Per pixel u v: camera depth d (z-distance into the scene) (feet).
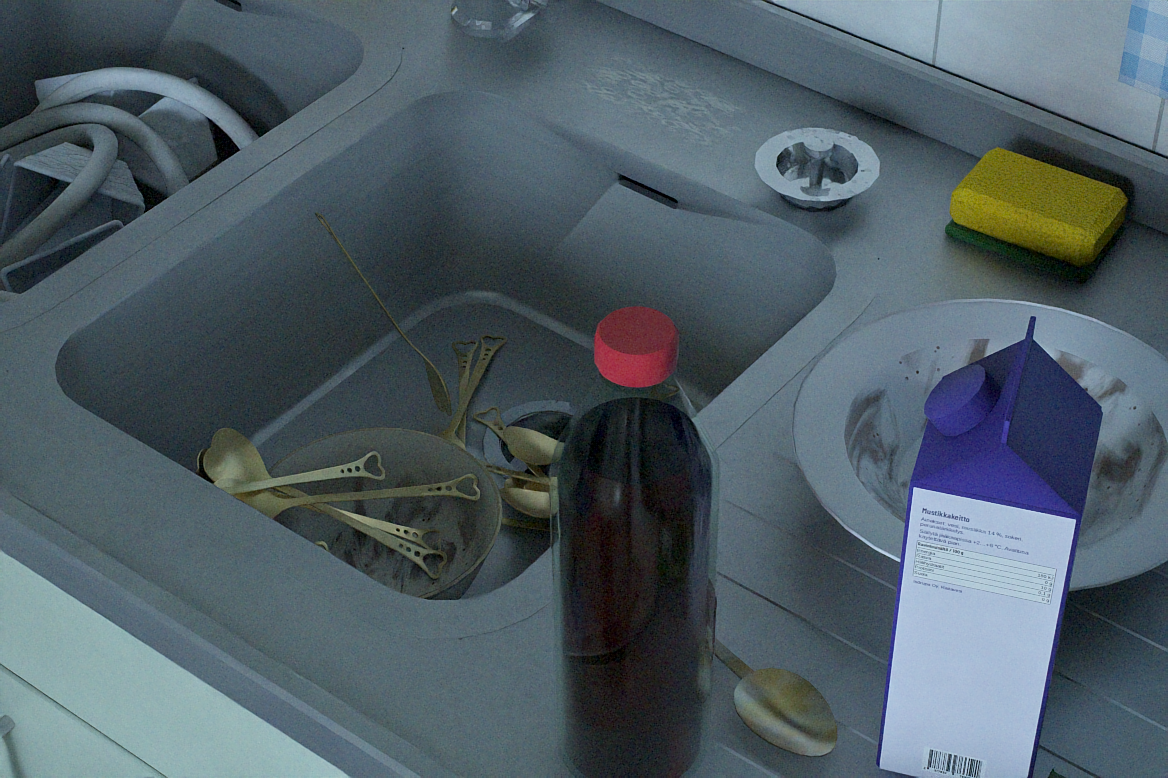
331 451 4.513
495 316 5.101
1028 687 3.249
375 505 4.554
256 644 3.662
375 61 4.922
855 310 4.281
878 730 3.521
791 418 4.059
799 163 4.598
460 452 4.473
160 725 4.091
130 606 3.742
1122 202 4.370
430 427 4.827
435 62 4.922
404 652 3.647
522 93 4.827
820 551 3.811
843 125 4.735
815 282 4.498
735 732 3.520
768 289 4.605
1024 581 3.119
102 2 5.541
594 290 4.939
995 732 3.330
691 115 4.766
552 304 5.051
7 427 4.054
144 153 5.213
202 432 4.655
